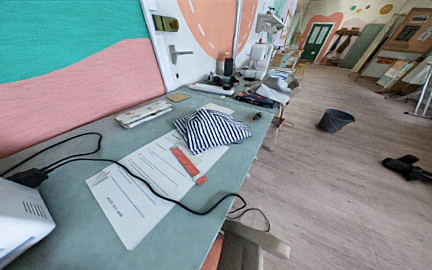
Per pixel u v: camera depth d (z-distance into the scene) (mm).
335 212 804
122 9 423
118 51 467
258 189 926
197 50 823
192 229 208
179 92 728
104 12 389
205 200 248
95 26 386
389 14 4560
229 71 1039
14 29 272
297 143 1355
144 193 254
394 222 754
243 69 1326
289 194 900
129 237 196
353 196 892
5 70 285
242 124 460
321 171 1067
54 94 373
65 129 428
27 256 170
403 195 898
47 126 387
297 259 621
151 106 508
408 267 585
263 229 726
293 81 1094
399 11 4396
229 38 1091
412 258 613
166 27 562
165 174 291
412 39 2761
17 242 154
